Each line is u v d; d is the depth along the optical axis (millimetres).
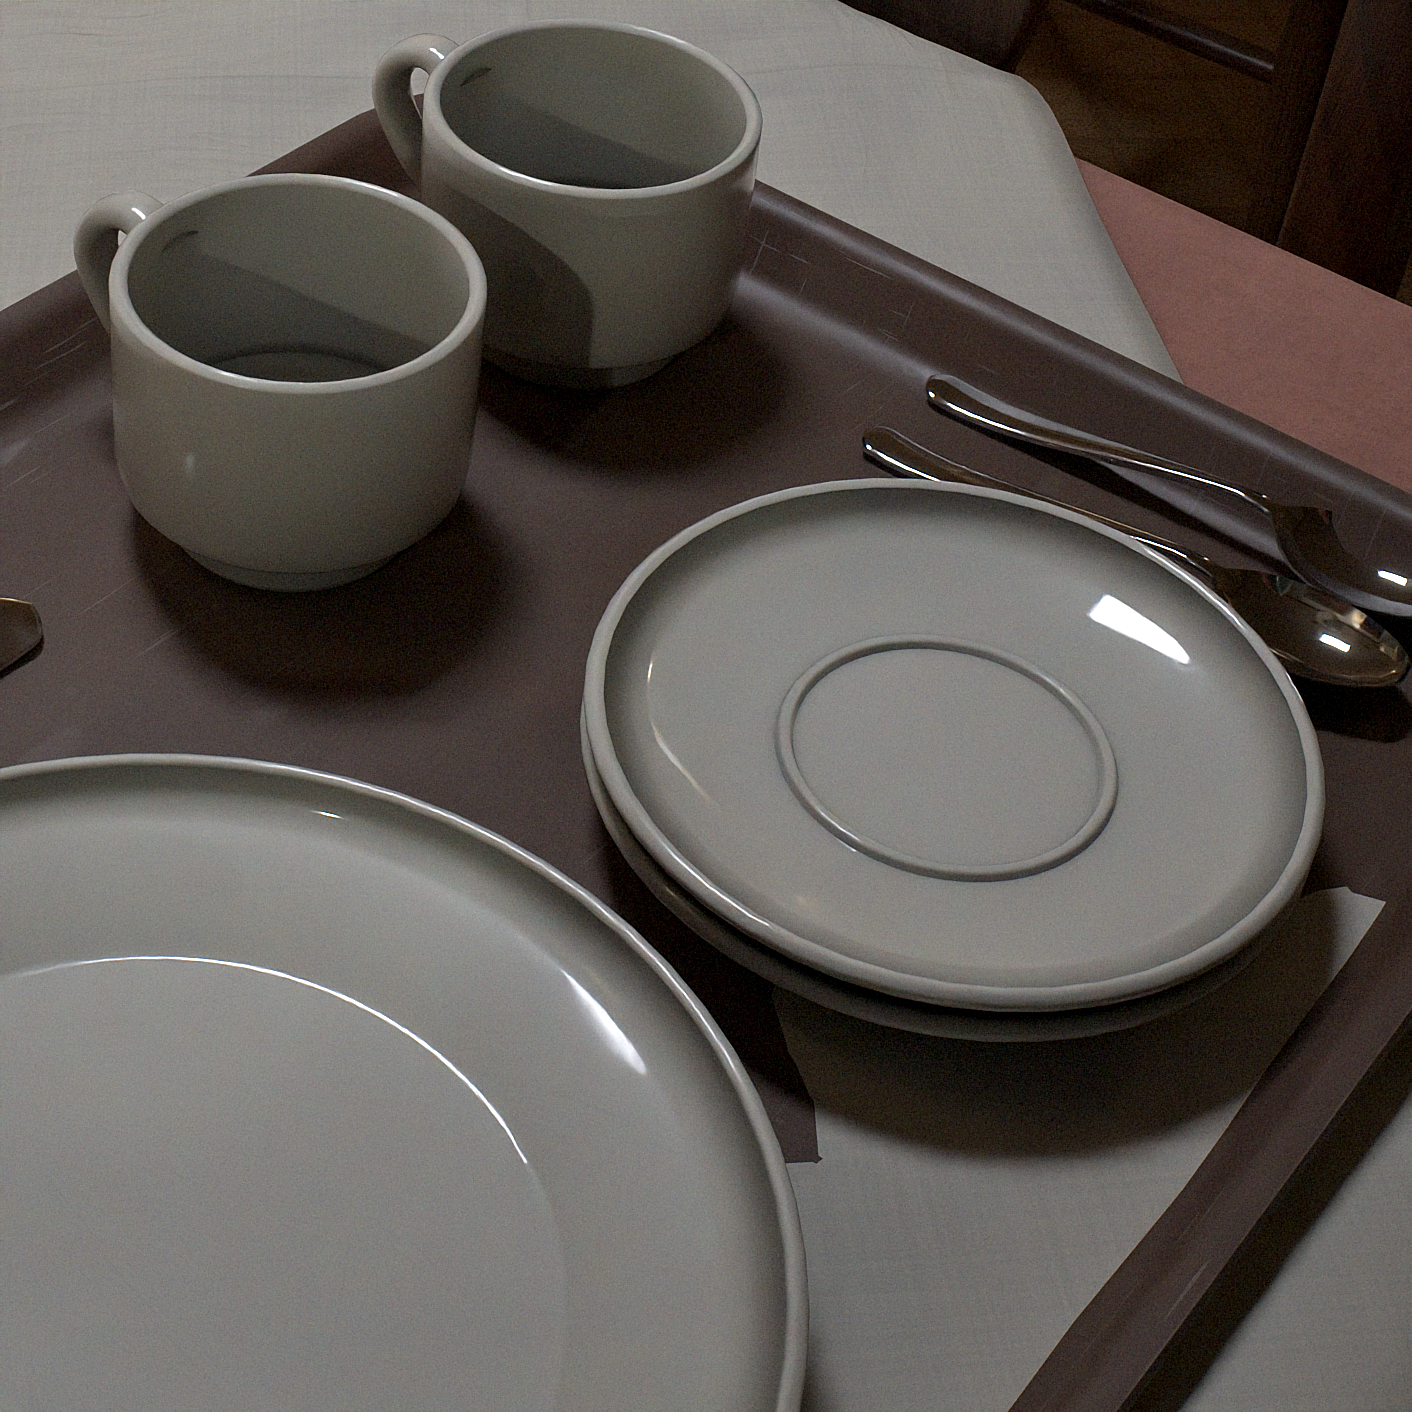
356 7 807
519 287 650
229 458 577
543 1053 480
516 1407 428
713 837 527
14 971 495
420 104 751
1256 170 2003
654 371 682
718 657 573
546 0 815
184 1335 436
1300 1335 460
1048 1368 455
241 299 643
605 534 634
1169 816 544
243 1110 473
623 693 553
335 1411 426
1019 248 747
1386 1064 513
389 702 584
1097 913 520
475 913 501
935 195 764
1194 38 2000
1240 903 514
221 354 647
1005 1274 473
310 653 595
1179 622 582
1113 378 669
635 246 642
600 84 706
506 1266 450
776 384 686
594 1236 452
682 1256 444
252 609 606
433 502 600
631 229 639
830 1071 509
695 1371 426
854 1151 495
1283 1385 452
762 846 530
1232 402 699
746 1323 431
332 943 501
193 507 588
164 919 504
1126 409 666
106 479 639
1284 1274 471
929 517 606
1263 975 534
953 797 545
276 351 652
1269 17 2472
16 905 501
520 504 641
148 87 778
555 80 705
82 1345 433
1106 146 2269
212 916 504
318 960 499
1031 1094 507
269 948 501
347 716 580
